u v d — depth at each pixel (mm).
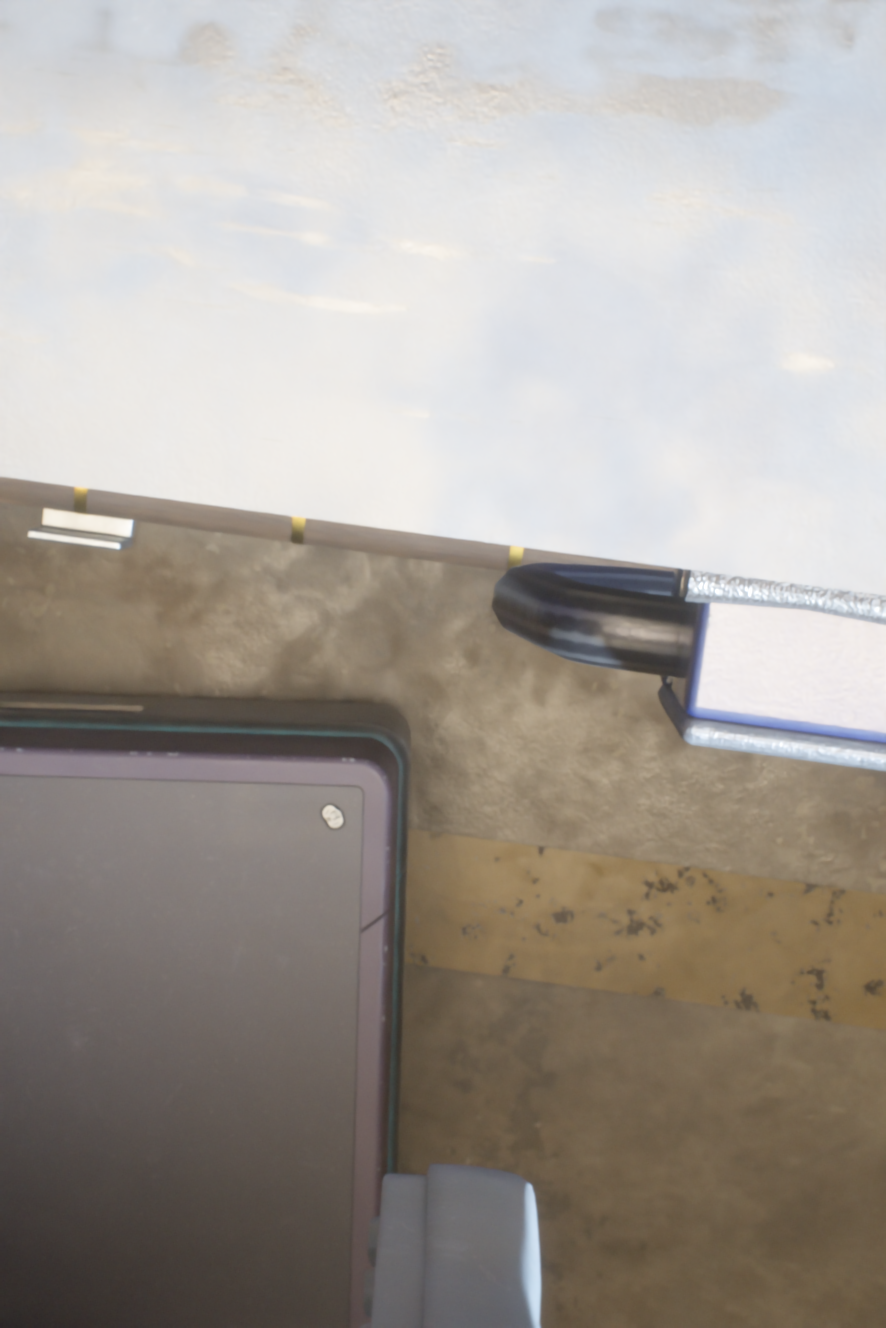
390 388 314
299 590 1319
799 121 310
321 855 1082
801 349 312
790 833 1324
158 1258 1099
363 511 315
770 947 1328
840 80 309
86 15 311
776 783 1322
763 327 312
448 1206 181
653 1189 1342
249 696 1325
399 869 1168
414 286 313
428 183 311
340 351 313
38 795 1083
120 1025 1091
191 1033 1090
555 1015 1335
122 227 313
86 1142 1095
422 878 1330
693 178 311
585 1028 1335
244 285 313
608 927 1329
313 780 1080
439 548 813
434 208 312
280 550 1318
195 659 1324
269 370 314
